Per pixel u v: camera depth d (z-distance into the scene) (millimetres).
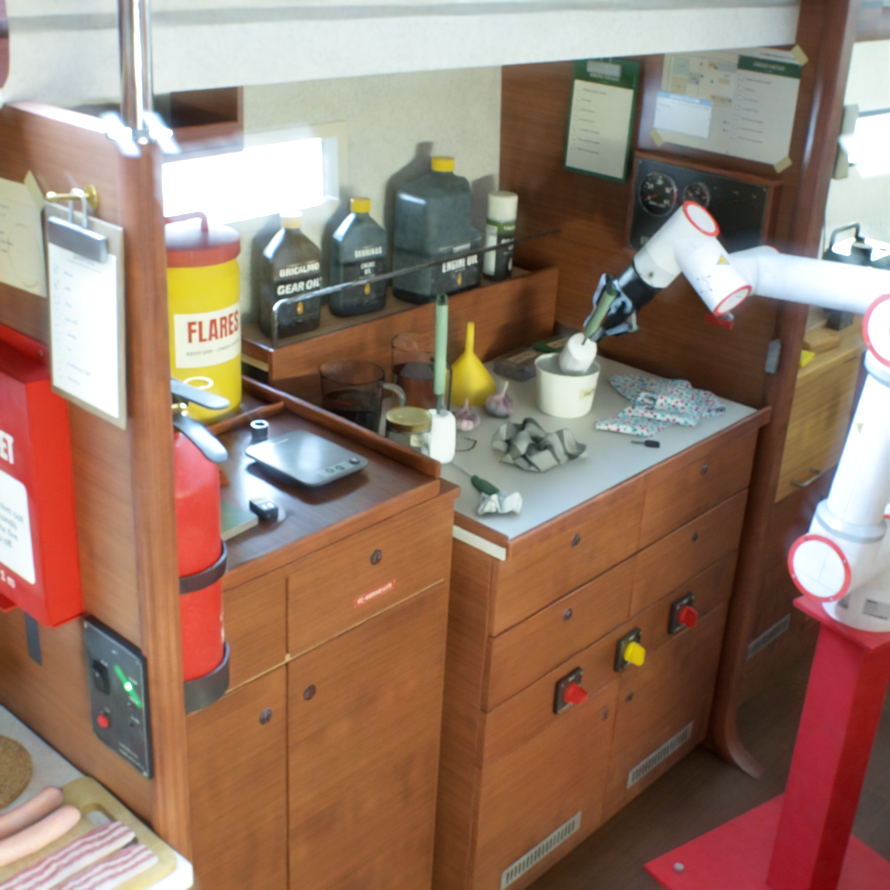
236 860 1849
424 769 2161
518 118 2797
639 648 2386
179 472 1282
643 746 2629
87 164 1096
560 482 2198
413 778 2144
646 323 2717
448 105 2696
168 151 1977
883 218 4247
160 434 1155
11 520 1287
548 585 2121
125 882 1273
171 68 1301
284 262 2307
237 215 2374
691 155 2530
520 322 2753
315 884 2023
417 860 2240
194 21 1304
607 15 1850
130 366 1127
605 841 2626
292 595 1757
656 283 2235
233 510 1817
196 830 1759
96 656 1314
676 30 2003
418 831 2211
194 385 2063
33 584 1293
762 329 2531
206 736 1714
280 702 1811
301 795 1919
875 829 2701
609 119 2617
